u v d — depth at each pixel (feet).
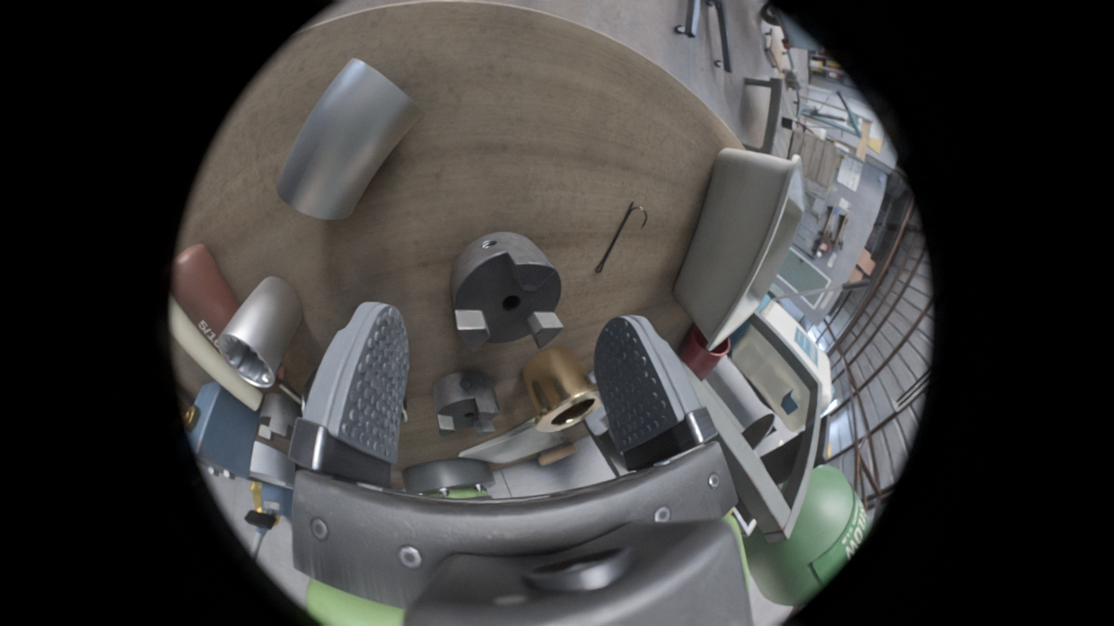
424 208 0.248
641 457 0.209
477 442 0.850
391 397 0.188
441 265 0.318
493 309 0.322
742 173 0.310
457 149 0.213
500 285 0.300
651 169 0.349
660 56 1.517
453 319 0.397
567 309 0.521
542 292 0.342
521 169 0.272
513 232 0.339
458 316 0.285
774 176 0.229
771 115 1.737
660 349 0.220
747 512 0.393
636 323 0.250
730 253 0.429
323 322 0.247
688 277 0.598
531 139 0.244
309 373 0.271
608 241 0.437
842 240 4.548
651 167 0.346
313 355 0.261
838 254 5.230
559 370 0.538
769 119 1.874
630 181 0.355
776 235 0.627
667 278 0.634
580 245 0.414
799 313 15.629
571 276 0.458
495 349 0.503
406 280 0.302
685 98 0.235
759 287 0.810
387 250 0.255
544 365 0.554
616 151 0.301
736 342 1.506
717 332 0.499
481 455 0.929
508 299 0.360
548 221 0.352
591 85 0.199
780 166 0.203
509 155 0.250
